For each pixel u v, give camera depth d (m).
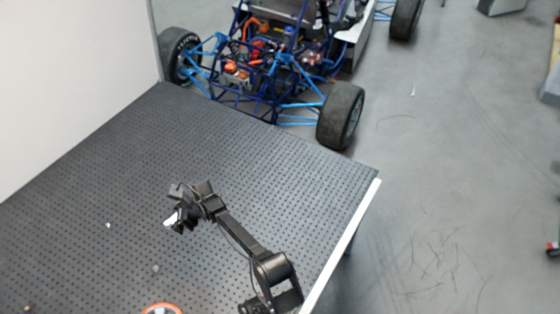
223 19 4.352
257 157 2.105
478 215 2.805
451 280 2.482
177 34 3.285
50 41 1.770
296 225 1.844
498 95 3.677
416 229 2.712
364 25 3.556
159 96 2.390
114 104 2.239
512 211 2.838
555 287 2.477
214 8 4.496
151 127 2.220
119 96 2.248
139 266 1.686
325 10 3.152
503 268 2.548
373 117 3.422
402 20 3.949
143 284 1.636
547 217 2.816
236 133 2.214
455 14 4.605
